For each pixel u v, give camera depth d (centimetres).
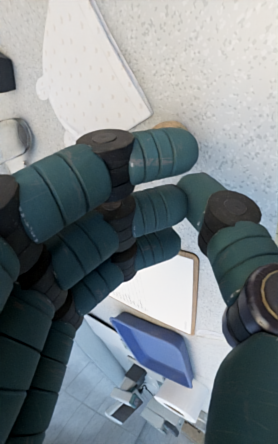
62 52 20.0
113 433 117.0
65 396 78.0
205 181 12.5
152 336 42.2
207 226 11.3
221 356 39.3
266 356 5.6
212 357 41.7
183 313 36.7
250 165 17.7
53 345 9.5
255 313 6.7
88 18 16.5
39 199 6.4
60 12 17.7
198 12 13.0
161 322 44.0
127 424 131.9
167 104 18.9
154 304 40.7
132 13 15.2
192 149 9.5
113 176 8.6
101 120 23.1
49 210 6.7
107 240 10.4
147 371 72.7
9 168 48.5
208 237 11.4
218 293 29.4
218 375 6.6
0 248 5.3
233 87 14.7
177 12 13.6
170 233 14.9
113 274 13.0
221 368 6.7
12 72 27.8
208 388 55.7
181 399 51.8
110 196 9.3
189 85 16.6
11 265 5.6
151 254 14.2
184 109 18.3
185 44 14.6
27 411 7.3
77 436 87.7
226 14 12.2
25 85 28.2
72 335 10.9
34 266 8.3
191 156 9.6
